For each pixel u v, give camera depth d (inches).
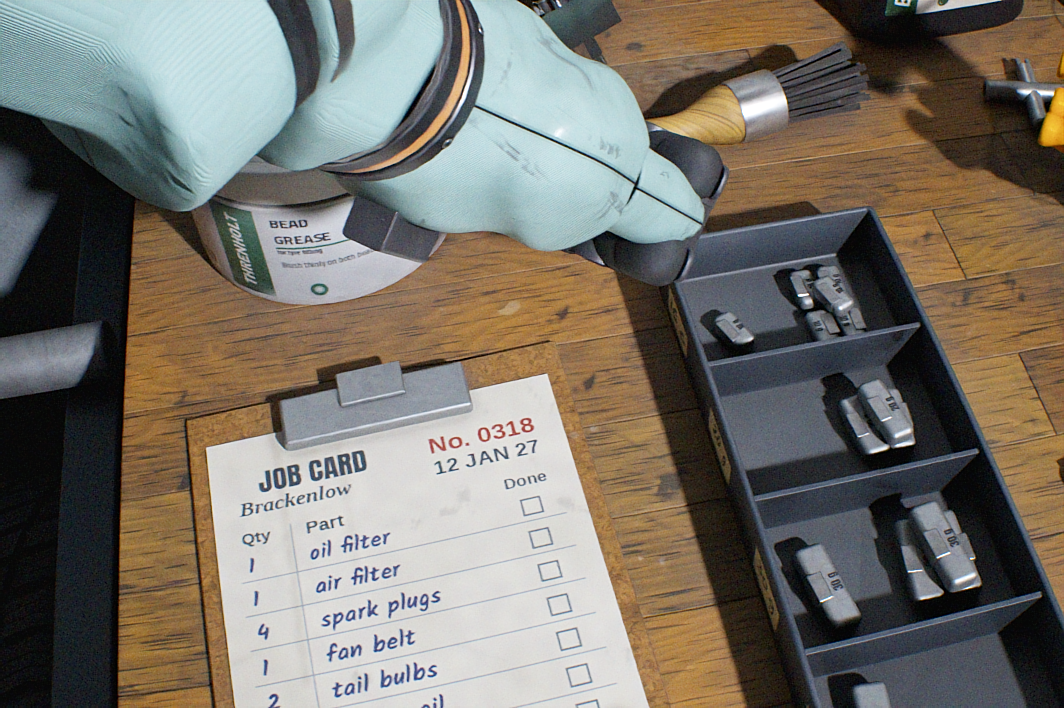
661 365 21.85
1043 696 17.48
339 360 22.36
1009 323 21.93
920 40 26.85
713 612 18.92
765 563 18.23
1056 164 24.31
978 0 26.20
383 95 10.76
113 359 25.50
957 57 26.51
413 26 10.57
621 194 14.16
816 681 17.97
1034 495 19.73
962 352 21.60
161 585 19.75
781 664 18.22
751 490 18.86
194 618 19.36
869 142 24.97
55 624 22.33
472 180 13.28
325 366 22.30
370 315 22.96
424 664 18.52
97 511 23.82
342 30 9.01
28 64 7.48
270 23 8.37
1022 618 17.96
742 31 27.36
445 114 12.18
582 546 19.60
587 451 20.72
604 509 20.03
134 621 19.37
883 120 25.36
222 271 23.51
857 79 24.46
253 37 8.31
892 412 19.94
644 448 20.83
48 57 7.44
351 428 20.93
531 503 20.14
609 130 13.35
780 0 28.00
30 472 40.89
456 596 19.19
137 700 18.52
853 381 21.24
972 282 22.57
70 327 25.18
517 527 19.88
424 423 21.22
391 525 20.04
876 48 26.80
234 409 21.84
